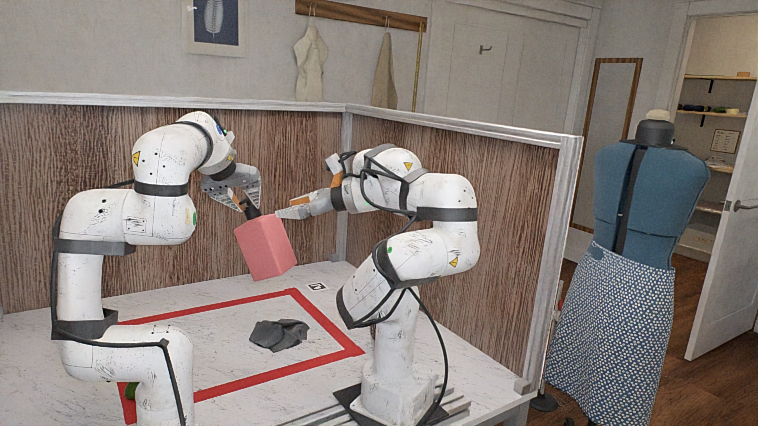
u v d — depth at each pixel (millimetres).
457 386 1160
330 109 1713
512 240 1195
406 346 941
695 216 4909
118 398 1037
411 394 923
